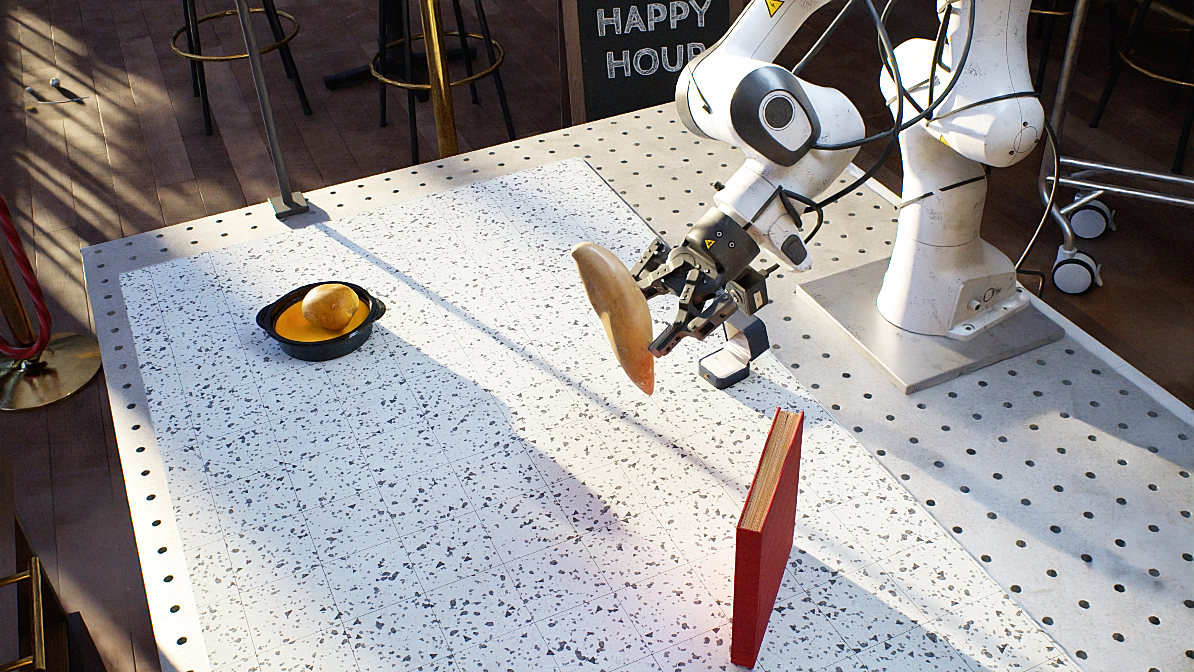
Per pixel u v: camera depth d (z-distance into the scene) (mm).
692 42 3237
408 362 1703
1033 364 1642
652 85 3265
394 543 1415
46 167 3921
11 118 4242
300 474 1521
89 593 2397
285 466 1534
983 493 1444
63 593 2400
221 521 1458
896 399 1594
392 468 1522
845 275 1808
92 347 3055
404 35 3604
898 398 1596
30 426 2835
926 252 1620
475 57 4484
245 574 1385
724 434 1548
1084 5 2772
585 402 1613
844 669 1241
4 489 1459
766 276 1373
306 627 1318
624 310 1272
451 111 3046
